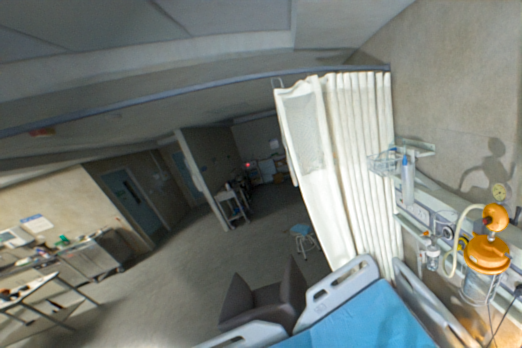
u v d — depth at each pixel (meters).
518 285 0.633
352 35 0.822
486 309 0.972
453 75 0.593
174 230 3.575
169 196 3.727
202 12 0.402
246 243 3.067
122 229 2.204
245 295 1.406
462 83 0.581
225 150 4.009
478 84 0.536
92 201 1.663
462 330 0.950
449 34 0.513
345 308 1.302
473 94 0.569
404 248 1.617
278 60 0.943
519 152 0.535
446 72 0.609
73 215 1.479
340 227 1.199
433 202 0.850
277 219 3.787
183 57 0.534
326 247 1.273
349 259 1.365
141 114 0.871
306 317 1.228
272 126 5.507
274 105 3.061
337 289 1.289
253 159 5.639
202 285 2.148
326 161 0.934
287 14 0.626
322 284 1.192
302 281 1.819
